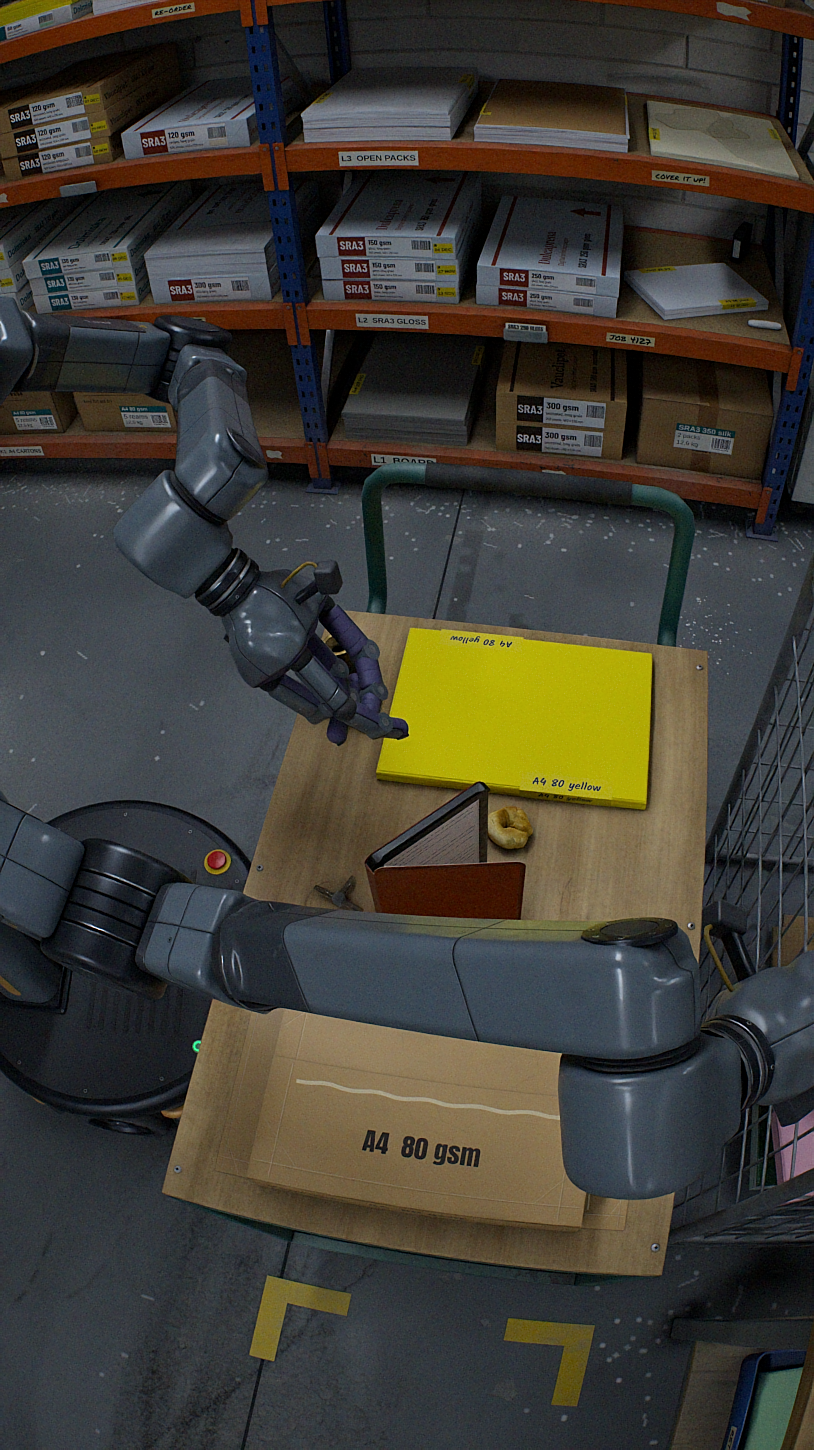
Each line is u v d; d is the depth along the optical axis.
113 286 2.119
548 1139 0.753
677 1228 1.155
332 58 2.010
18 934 1.294
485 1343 1.280
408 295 2.040
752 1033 0.472
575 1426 1.160
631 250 2.203
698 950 0.908
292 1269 1.377
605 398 2.186
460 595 2.271
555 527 2.398
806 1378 0.580
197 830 1.616
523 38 1.914
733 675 2.088
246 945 0.583
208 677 2.161
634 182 1.654
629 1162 0.402
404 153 1.695
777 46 1.746
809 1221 1.192
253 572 0.816
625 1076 0.410
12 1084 1.585
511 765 1.036
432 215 1.974
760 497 2.255
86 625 2.286
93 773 2.017
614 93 1.827
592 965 0.421
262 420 2.503
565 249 1.987
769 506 2.271
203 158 1.752
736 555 2.315
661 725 1.075
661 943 0.431
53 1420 1.141
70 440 2.530
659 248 2.213
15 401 2.475
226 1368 1.252
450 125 1.662
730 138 1.706
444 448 2.379
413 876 0.798
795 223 2.191
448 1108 0.776
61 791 1.991
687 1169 0.405
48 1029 1.395
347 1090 0.790
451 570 2.322
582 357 2.301
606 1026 0.415
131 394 2.411
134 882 0.661
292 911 0.609
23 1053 1.368
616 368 2.267
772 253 2.260
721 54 1.820
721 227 2.268
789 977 0.506
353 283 2.034
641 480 2.300
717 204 2.211
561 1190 0.723
